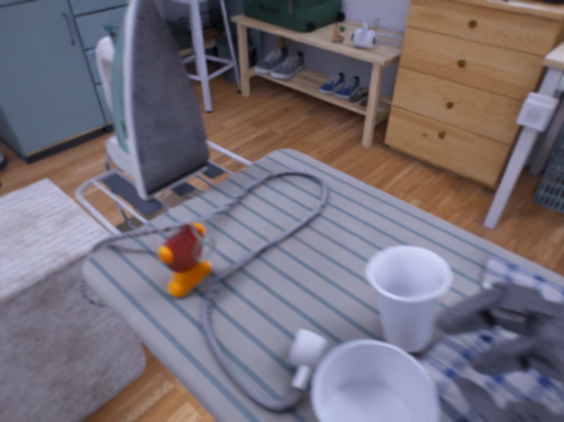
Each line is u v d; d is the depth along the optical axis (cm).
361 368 36.7
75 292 97.0
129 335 118.7
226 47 289.6
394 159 228.2
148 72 50.7
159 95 53.2
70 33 206.5
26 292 88.0
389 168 221.6
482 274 48.6
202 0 239.5
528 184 210.0
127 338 119.5
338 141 243.0
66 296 95.8
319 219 56.2
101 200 202.0
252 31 304.2
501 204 176.3
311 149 236.5
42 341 96.5
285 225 55.3
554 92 144.5
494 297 31.0
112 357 118.6
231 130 253.6
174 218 56.5
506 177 169.3
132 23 47.8
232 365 40.0
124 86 52.2
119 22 221.5
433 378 38.8
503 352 33.9
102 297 47.4
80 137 239.9
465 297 46.1
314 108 275.3
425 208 196.1
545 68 165.1
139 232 49.6
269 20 246.9
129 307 45.3
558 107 201.3
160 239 53.4
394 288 41.5
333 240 53.1
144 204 60.4
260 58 311.8
